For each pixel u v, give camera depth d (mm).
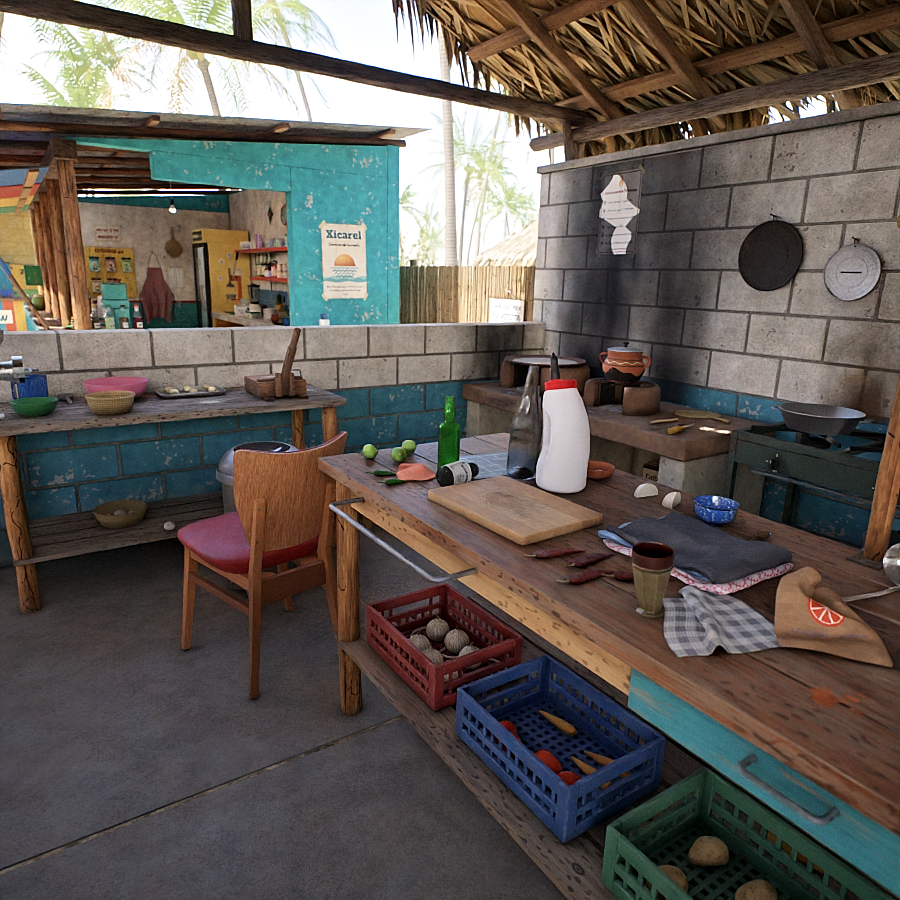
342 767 1923
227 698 2220
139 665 2392
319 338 3757
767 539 1435
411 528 1665
